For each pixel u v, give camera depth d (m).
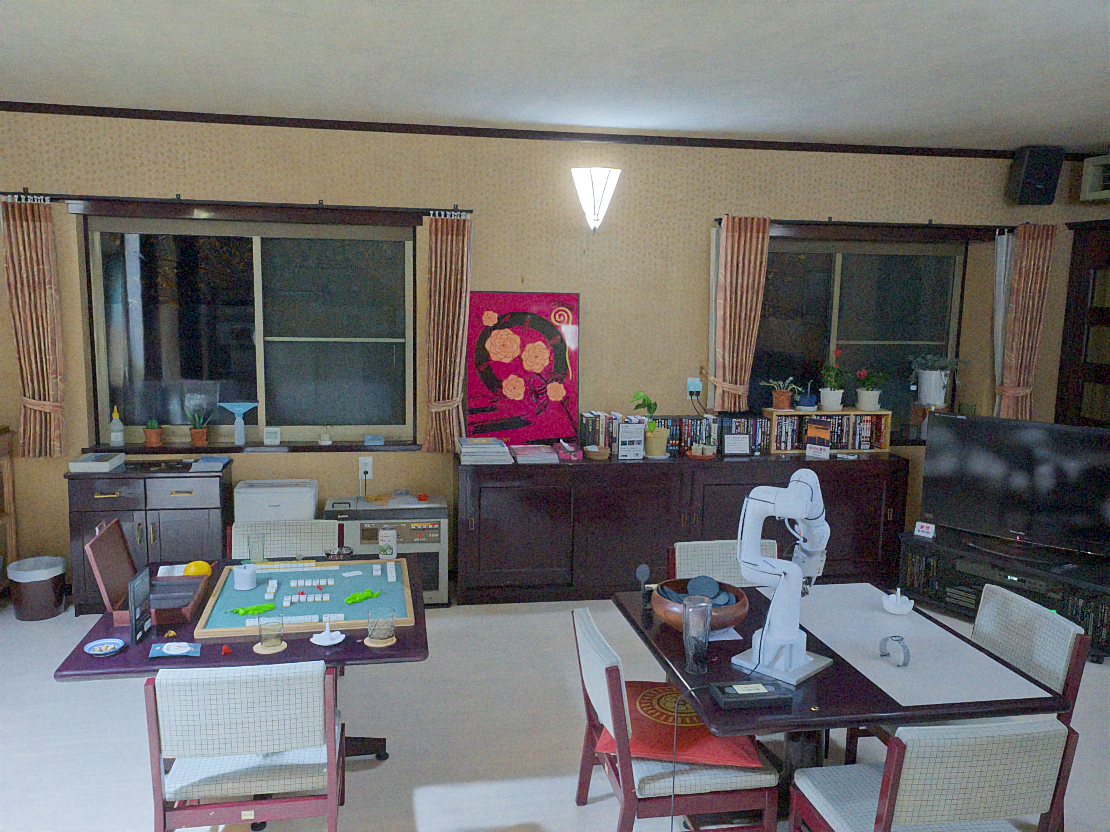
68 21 2.965
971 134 4.772
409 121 4.673
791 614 2.619
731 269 5.010
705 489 4.918
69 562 4.808
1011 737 2.146
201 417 4.822
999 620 3.114
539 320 5.004
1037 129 4.602
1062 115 4.223
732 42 3.008
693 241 5.110
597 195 4.895
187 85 3.919
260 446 4.864
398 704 3.663
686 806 2.571
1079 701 3.843
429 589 4.722
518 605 4.786
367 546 4.627
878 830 2.188
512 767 3.213
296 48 3.219
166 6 2.758
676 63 3.309
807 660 2.656
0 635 4.294
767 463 4.935
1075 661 2.800
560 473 4.790
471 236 4.829
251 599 3.085
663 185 5.036
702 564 3.608
